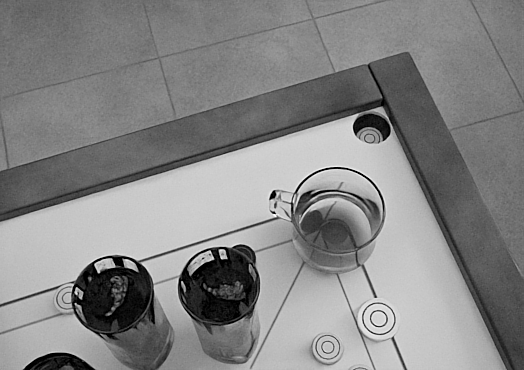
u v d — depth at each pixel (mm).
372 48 1455
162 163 791
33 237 775
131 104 1413
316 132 820
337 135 818
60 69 1450
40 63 1457
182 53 1460
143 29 1487
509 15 1482
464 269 736
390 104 815
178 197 790
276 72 1436
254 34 1478
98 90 1428
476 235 748
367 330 717
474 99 1401
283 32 1476
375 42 1461
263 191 791
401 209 779
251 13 1498
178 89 1425
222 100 1412
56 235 775
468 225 752
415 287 743
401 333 723
